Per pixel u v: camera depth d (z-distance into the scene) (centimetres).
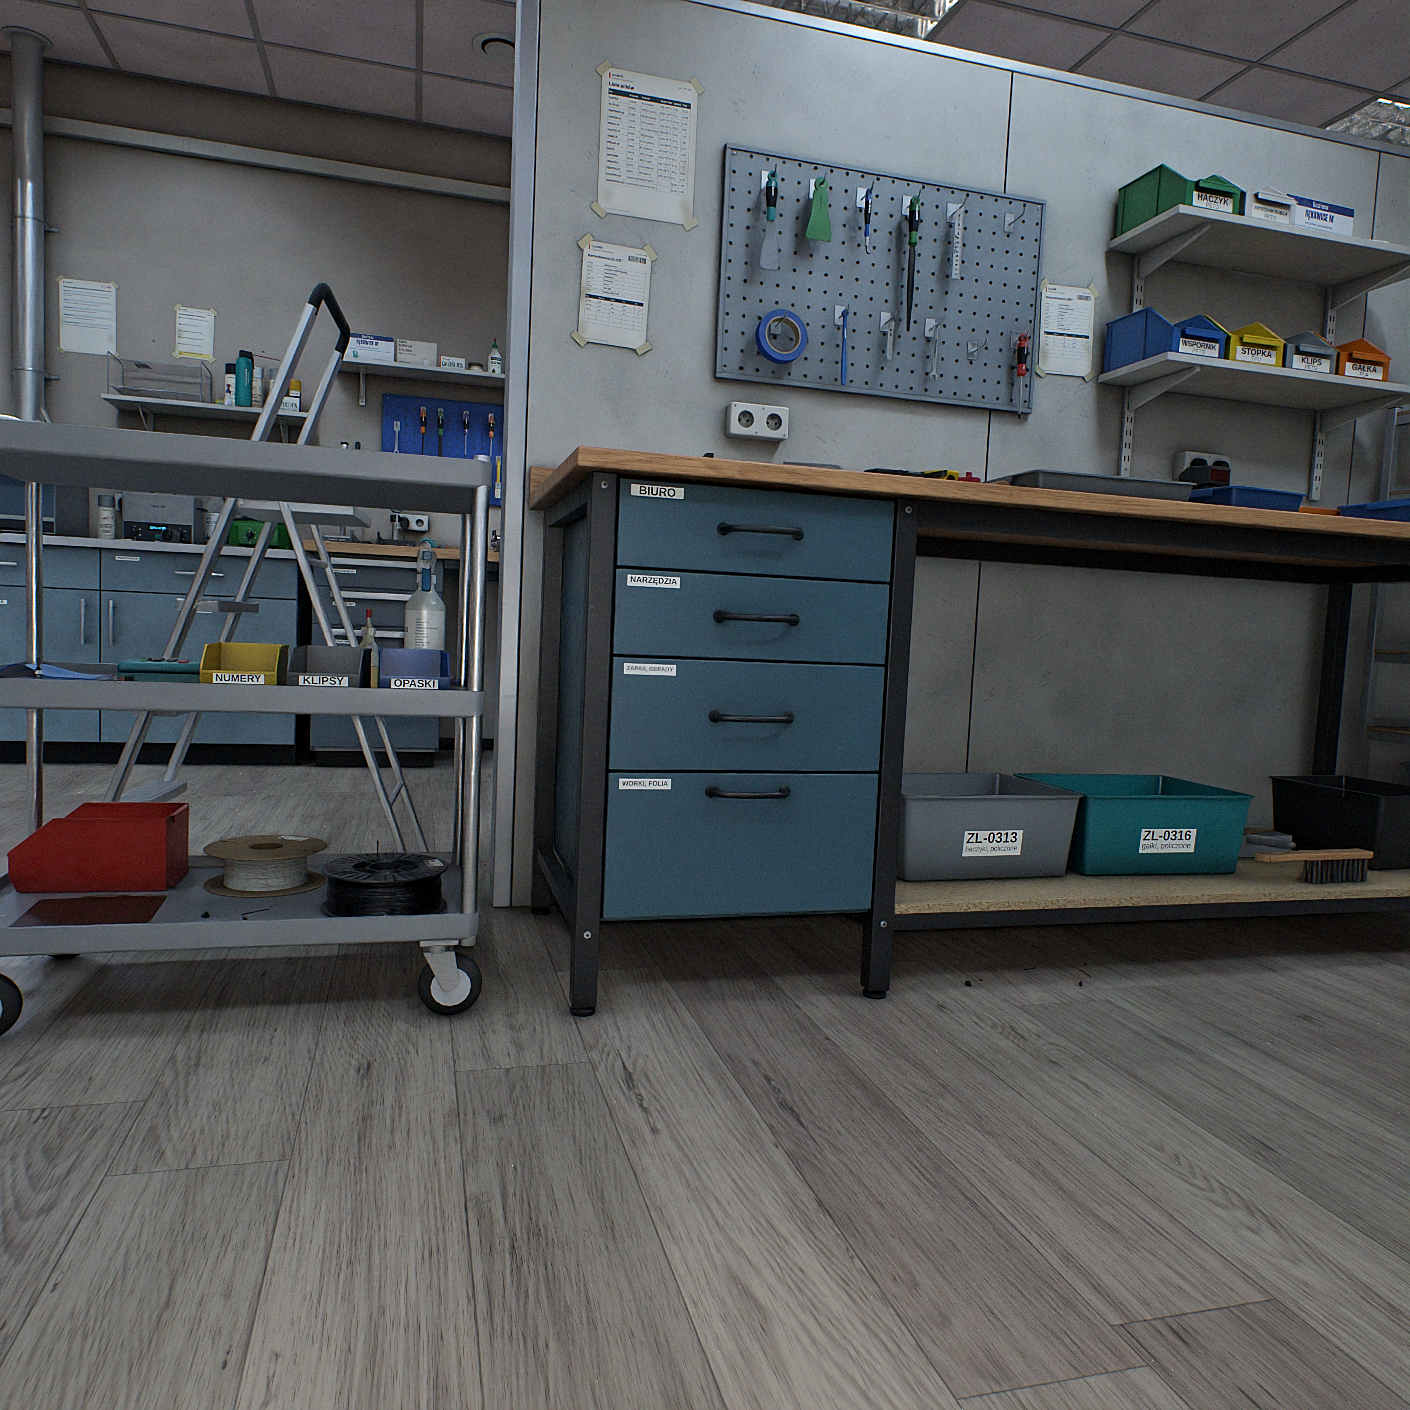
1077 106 250.0
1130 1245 110.7
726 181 226.6
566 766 208.1
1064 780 238.1
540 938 207.7
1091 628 263.5
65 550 386.3
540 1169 120.5
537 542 224.1
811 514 171.1
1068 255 252.8
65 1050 146.3
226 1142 123.3
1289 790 247.7
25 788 343.0
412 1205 112.0
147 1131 125.0
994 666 256.9
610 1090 141.7
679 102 224.1
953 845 199.6
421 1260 102.5
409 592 418.3
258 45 405.2
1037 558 250.6
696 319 229.3
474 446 481.4
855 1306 98.6
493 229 477.0
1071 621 261.8
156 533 426.5
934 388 244.5
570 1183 117.8
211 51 411.7
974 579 253.4
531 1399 85.0
